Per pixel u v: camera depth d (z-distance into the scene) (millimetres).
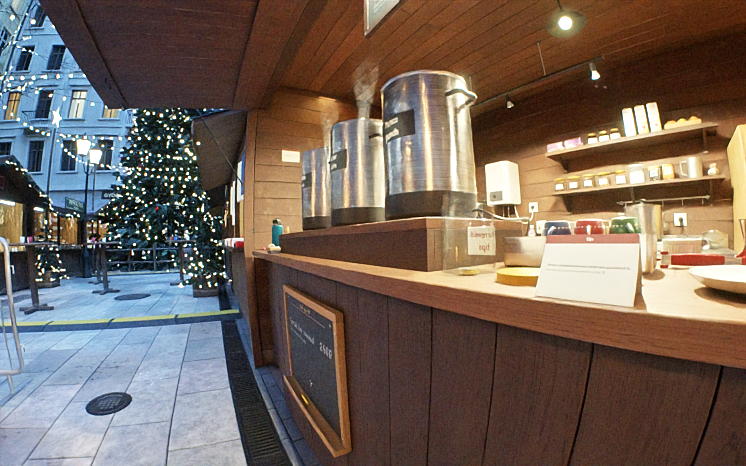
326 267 703
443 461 400
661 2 864
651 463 155
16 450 567
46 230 4597
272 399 1579
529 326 257
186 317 3124
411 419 475
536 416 271
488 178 2561
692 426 134
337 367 699
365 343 615
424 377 446
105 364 1657
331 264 713
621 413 191
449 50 1730
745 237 314
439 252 516
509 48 1633
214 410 1371
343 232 786
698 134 1130
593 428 212
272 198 2137
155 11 792
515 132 2490
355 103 2533
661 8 903
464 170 678
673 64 1217
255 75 1517
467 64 1893
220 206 8657
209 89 1555
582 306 211
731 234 1047
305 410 887
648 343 160
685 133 1165
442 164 658
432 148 657
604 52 1454
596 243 231
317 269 759
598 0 1020
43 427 788
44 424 809
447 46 1684
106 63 975
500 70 1934
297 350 1058
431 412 431
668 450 146
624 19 1093
